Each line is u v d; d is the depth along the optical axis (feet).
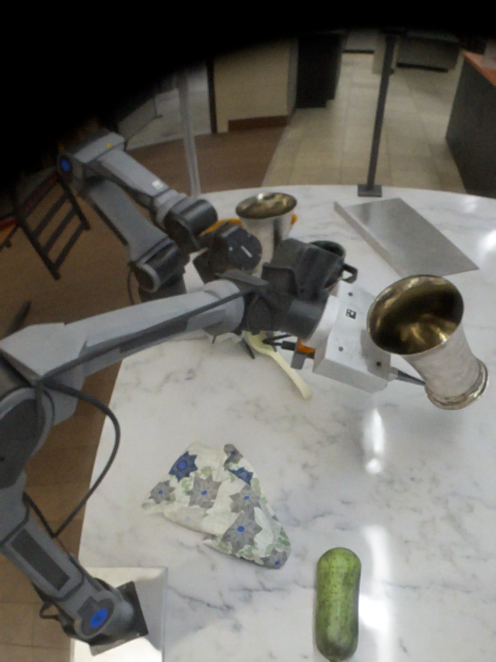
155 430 2.254
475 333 2.655
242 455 2.256
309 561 2.147
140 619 1.939
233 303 1.250
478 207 3.159
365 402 2.417
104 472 1.311
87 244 6.229
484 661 2.103
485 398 2.511
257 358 2.439
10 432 0.758
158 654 1.919
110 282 5.919
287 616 2.067
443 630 2.124
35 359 0.777
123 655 1.896
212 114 7.273
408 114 8.940
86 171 1.345
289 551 2.136
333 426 2.356
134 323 0.989
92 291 5.842
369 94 9.485
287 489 2.234
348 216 2.829
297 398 2.385
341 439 2.339
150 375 2.350
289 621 2.062
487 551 2.252
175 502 2.105
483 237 3.006
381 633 2.091
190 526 2.085
